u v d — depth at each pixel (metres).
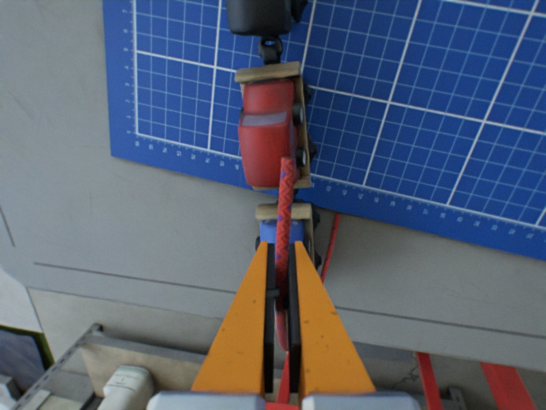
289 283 0.080
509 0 0.153
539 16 0.153
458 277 0.218
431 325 0.237
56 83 0.220
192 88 0.200
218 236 0.243
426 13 0.162
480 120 0.175
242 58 0.187
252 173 0.163
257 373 0.057
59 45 0.209
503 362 0.238
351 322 0.251
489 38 0.160
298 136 0.174
